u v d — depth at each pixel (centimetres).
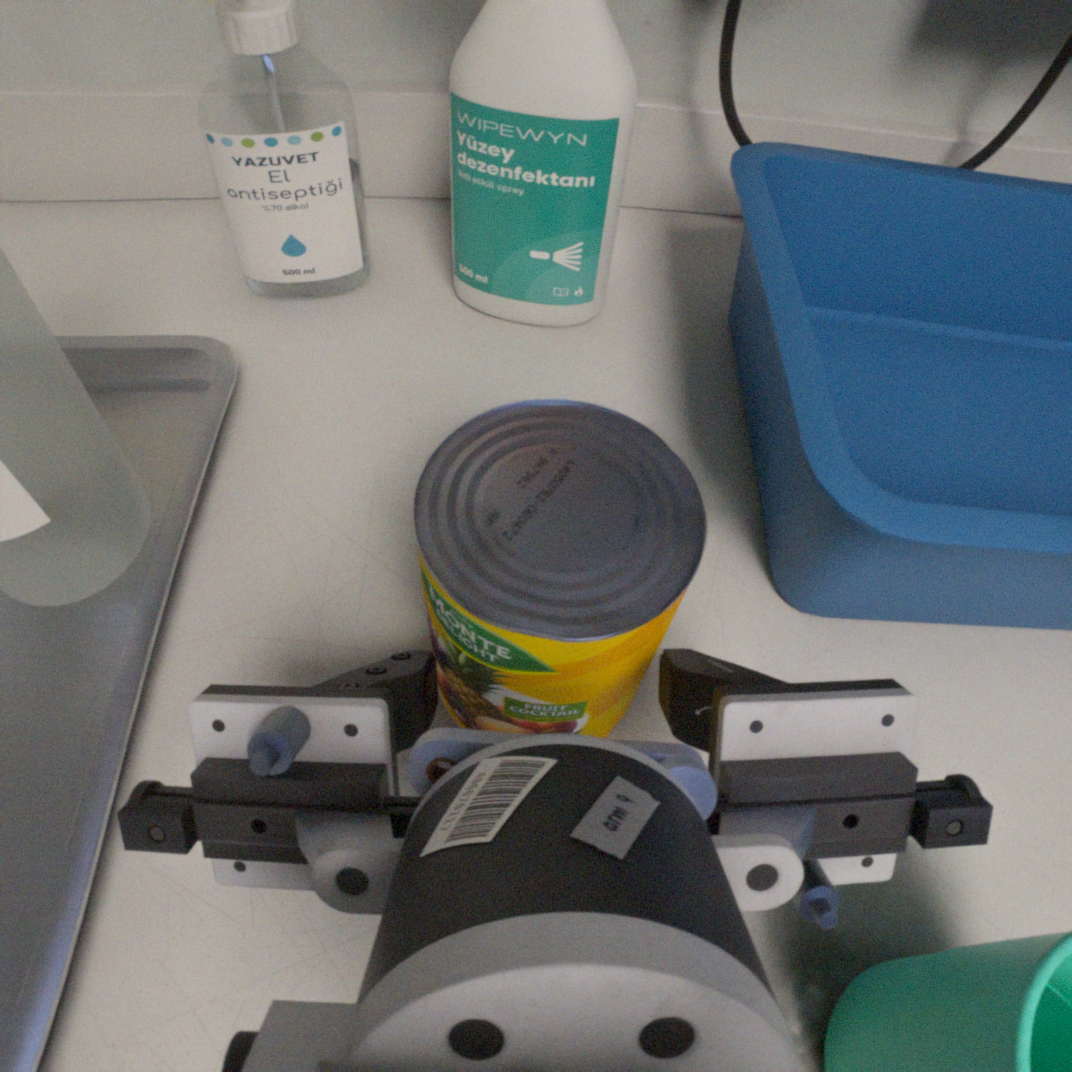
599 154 29.1
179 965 20.2
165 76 38.4
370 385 34.4
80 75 38.1
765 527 30.2
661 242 42.6
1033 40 36.6
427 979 6.9
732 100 35.3
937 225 34.4
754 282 32.1
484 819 9.6
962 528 20.2
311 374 34.7
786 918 22.0
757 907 12.0
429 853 9.6
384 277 39.2
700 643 27.6
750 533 30.7
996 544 19.9
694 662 20.1
